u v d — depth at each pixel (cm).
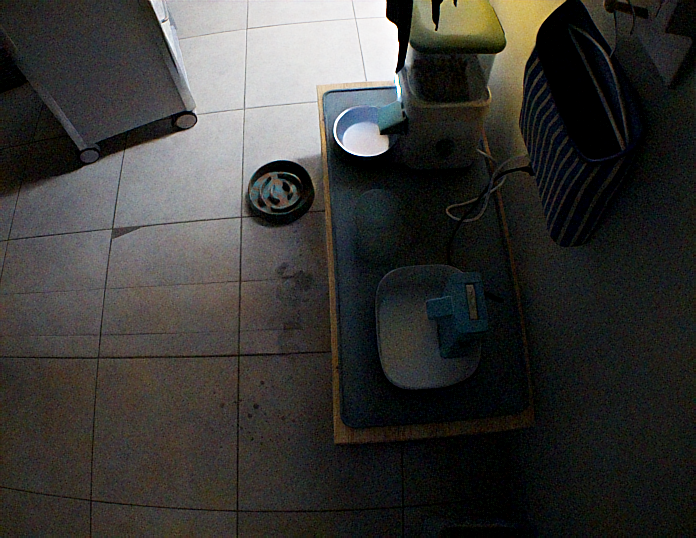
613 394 64.5
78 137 157.4
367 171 121.7
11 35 115.4
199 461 128.5
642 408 55.3
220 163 161.6
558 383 87.8
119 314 147.9
